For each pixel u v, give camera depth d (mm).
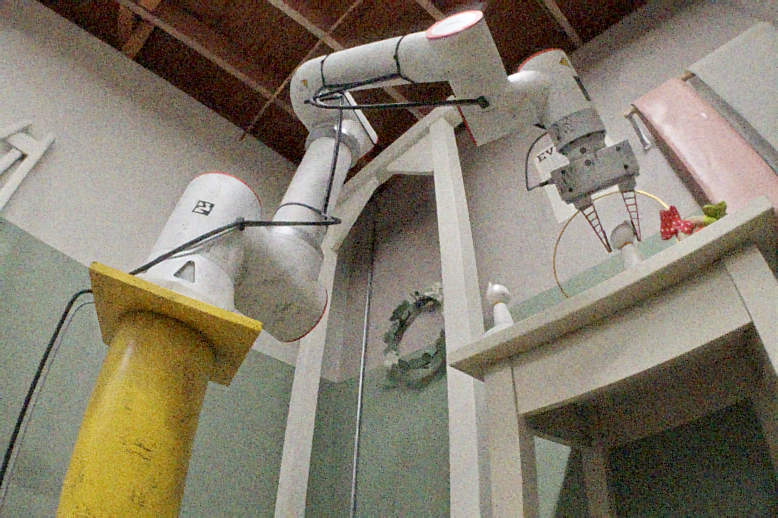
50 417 790
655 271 367
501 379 504
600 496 587
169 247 399
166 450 291
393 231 1848
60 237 1013
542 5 1378
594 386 404
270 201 1803
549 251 1107
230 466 1121
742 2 760
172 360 332
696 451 565
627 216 941
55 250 986
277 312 540
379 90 1935
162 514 263
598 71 1261
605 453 639
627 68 1146
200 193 457
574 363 439
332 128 736
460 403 735
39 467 706
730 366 525
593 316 435
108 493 236
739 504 449
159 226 1322
